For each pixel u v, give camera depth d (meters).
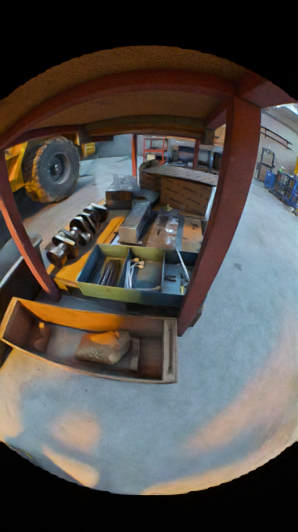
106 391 0.476
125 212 1.152
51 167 1.448
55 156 1.389
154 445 0.302
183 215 1.138
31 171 1.124
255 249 1.138
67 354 0.562
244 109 0.090
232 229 0.252
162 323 0.520
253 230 1.374
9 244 0.673
